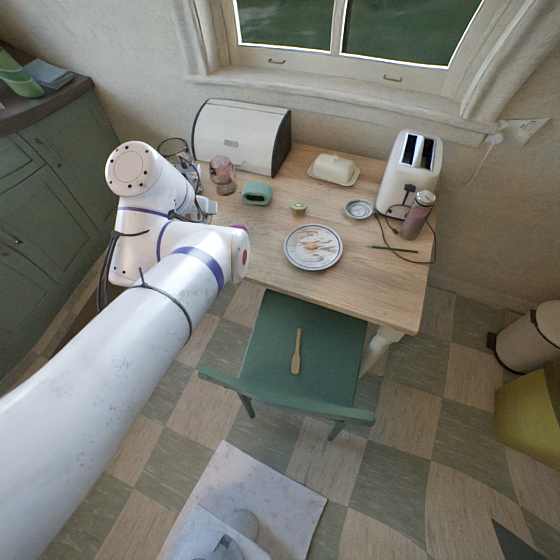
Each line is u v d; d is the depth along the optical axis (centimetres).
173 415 141.3
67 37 128.9
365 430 134.0
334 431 112.4
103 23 116.5
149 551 114.6
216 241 48.2
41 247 144.6
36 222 138.4
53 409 20.4
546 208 108.3
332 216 104.0
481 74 84.5
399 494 119.1
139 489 124.4
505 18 84.0
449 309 162.8
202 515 74.4
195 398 145.1
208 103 116.7
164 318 32.4
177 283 36.8
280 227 102.6
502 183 106.9
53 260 153.6
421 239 96.9
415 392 141.3
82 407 21.6
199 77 116.0
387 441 130.9
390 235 98.4
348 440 132.3
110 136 163.0
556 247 120.1
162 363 30.7
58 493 19.1
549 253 123.4
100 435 21.9
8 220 127.7
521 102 86.8
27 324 147.9
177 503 121.2
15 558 18.2
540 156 95.7
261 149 109.9
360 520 115.2
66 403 21.1
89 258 184.8
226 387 68.9
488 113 89.0
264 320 115.5
